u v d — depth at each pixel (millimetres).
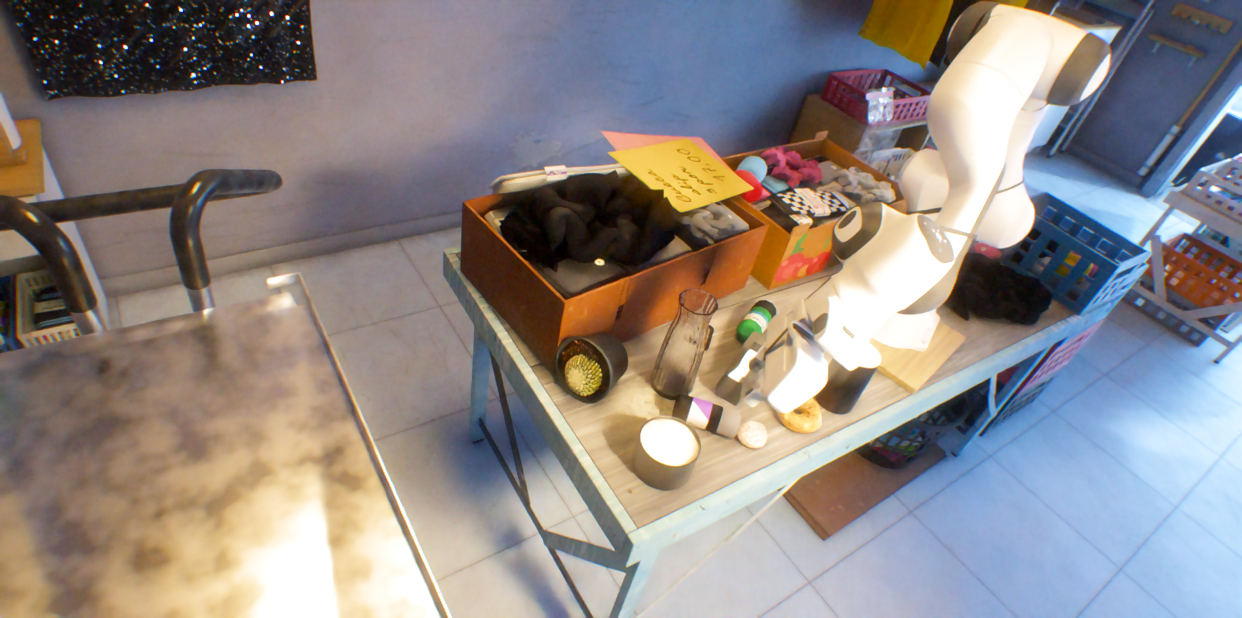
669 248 1282
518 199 1254
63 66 1568
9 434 610
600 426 1114
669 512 1010
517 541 1640
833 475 1954
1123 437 2336
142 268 2013
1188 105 3918
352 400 705
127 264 1980
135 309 1990
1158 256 2908
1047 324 1595
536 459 1835
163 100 1762
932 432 1860
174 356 713
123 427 642
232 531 597
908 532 1862
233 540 591
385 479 656
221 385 701
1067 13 3714
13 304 1731
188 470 627
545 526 1685
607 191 1236
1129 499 2108
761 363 973
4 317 1732
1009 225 1144
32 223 632
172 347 720
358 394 1897
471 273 1317
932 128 899
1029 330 1561
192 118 1830
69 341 695
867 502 1899
